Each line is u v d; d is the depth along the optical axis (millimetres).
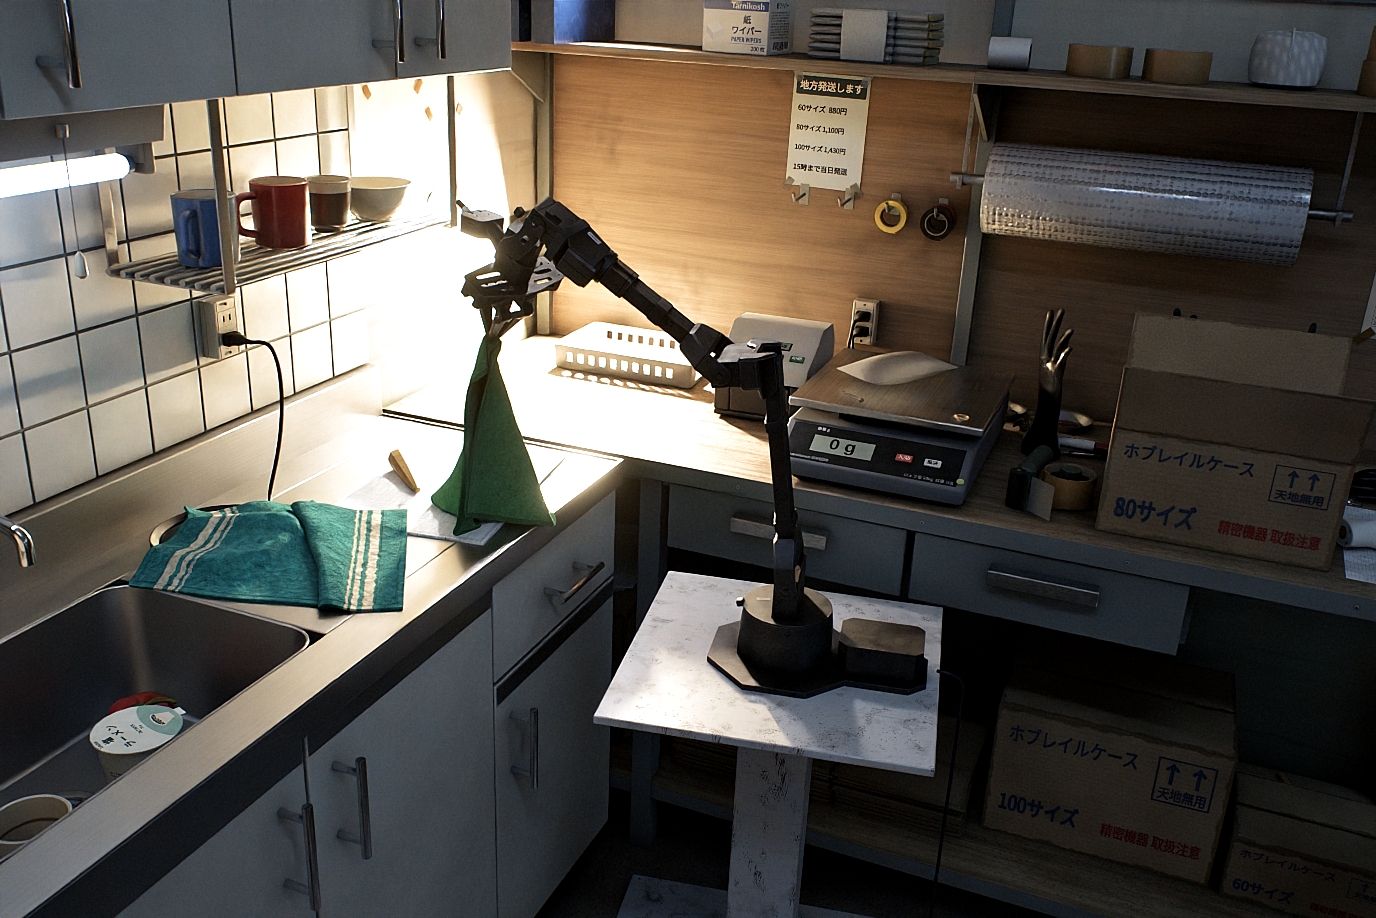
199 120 1705
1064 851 2154
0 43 1088
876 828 2190
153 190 1652
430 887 1701
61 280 1541
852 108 2314
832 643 1760
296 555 1656
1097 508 1936
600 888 2249
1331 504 1724
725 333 2564
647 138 2489
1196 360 1974
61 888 1058
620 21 2446
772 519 1998
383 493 1862
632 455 2062
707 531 2054
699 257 2530
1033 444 2122
